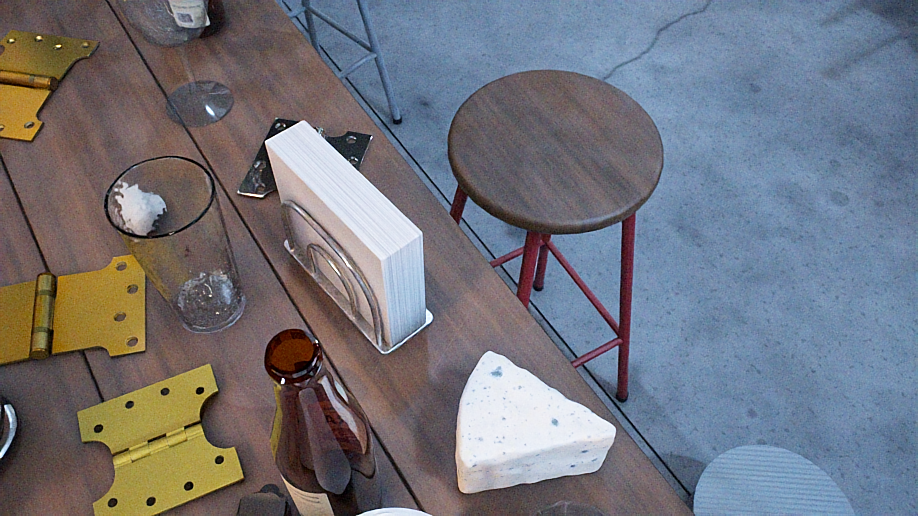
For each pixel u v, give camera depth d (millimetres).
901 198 2043
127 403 599
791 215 2005
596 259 1915
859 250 1942
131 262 672
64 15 871
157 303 652
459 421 524
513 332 640
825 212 2012
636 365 1745
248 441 582
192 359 621
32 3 882
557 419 523
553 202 1059
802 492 1304
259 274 670
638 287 1868
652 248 1937
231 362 620
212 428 588
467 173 1088
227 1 890
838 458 1624
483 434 515
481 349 630
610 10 2490
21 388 605
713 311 1831
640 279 1882
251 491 560
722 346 1776
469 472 519
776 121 2205
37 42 838
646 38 2411
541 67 2326
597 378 1724
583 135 1135
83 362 619
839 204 2029
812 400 1701
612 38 2409
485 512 553
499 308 653
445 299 658
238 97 798
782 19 2473
